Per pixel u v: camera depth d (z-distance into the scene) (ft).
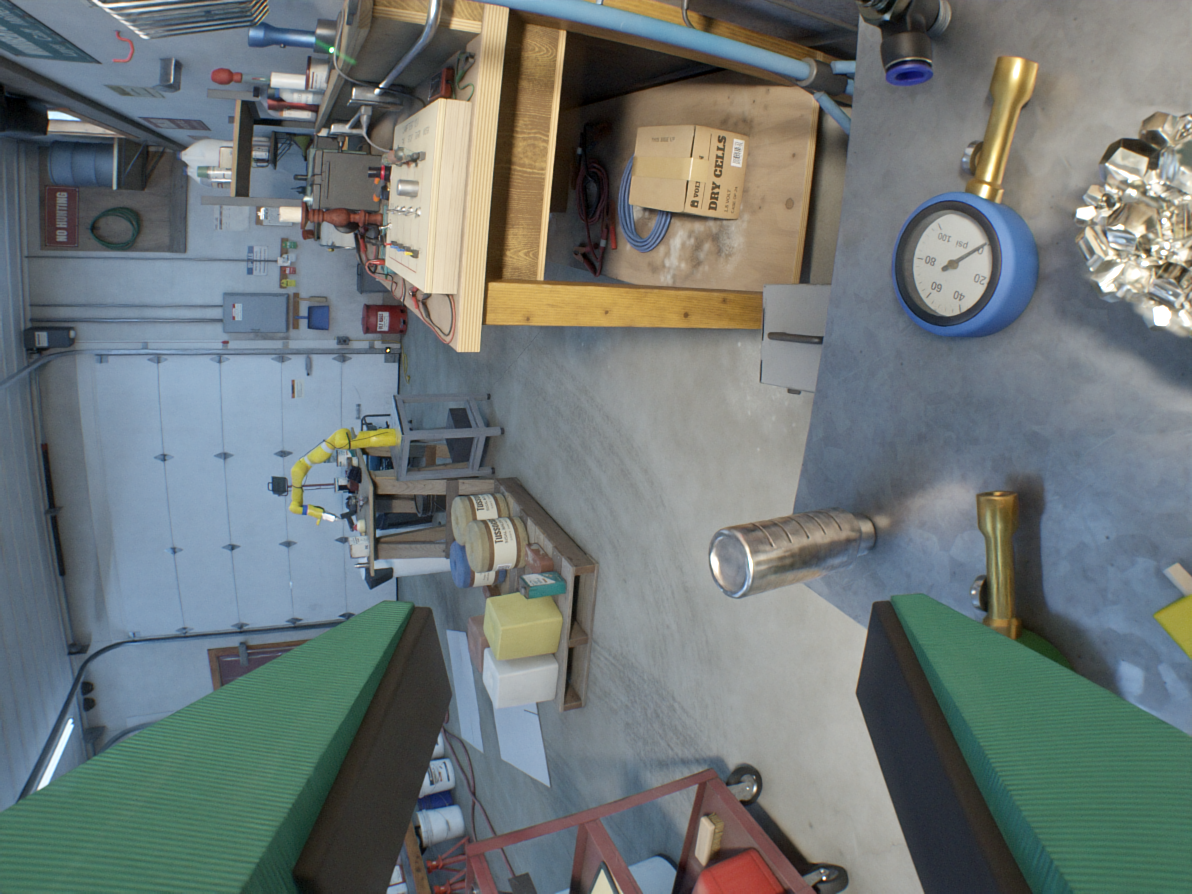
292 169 19.274
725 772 5.851
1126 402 0.642
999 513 0.728
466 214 3.186
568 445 9.291
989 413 0.807
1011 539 0.730
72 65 6.109
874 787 4.224
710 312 4.017
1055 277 0.720
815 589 1.096
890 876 4.022
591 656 8.610
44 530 17.643
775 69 2.505
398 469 11.453
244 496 20.519
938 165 0.874
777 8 3.657
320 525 21.880
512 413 11.457
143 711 20.425
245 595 21.156
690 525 6.550
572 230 7.430
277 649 22.035
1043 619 0.718
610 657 8.103
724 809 5.047
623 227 6.196
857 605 1.006
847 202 1.040
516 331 11.265
